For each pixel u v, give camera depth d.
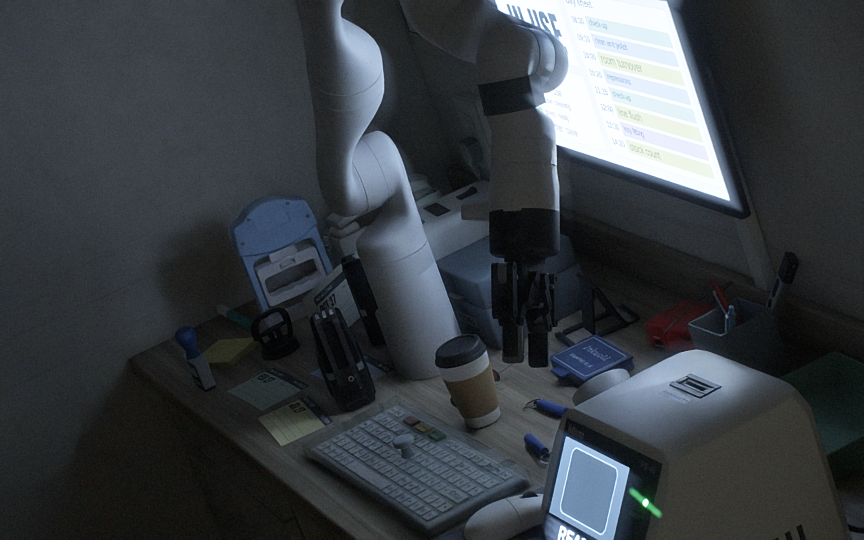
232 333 3.583
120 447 3.664
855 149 2.580
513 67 2.524
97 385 3.630
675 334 2.952
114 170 3.575
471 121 3.548
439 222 3.340
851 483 2.515
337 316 3.120
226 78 3.614
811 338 2.840
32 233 3.545
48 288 3.571
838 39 2.507
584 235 3.359
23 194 3.528
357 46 2.853
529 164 2.526
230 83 3.618
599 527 2.335
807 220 2.759
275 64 3.640
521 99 2.526
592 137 2.969
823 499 2.320
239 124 3.637
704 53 2.808
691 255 3.104
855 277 2.713
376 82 2.914
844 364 2.722
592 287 3.090
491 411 2.953
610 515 2.320
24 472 3.612
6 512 3.614
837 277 2.754
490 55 2.535
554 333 3.166
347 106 2.918
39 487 3.626
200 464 3.420
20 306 3.559
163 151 3.598
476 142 3.556
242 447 3.160
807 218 2.756
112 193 3.580
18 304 3.558
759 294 2.918
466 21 2.592
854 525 2.431
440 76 3.666
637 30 2.710
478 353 2.924
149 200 3.605
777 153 2.752
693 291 3.097
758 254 2.883
